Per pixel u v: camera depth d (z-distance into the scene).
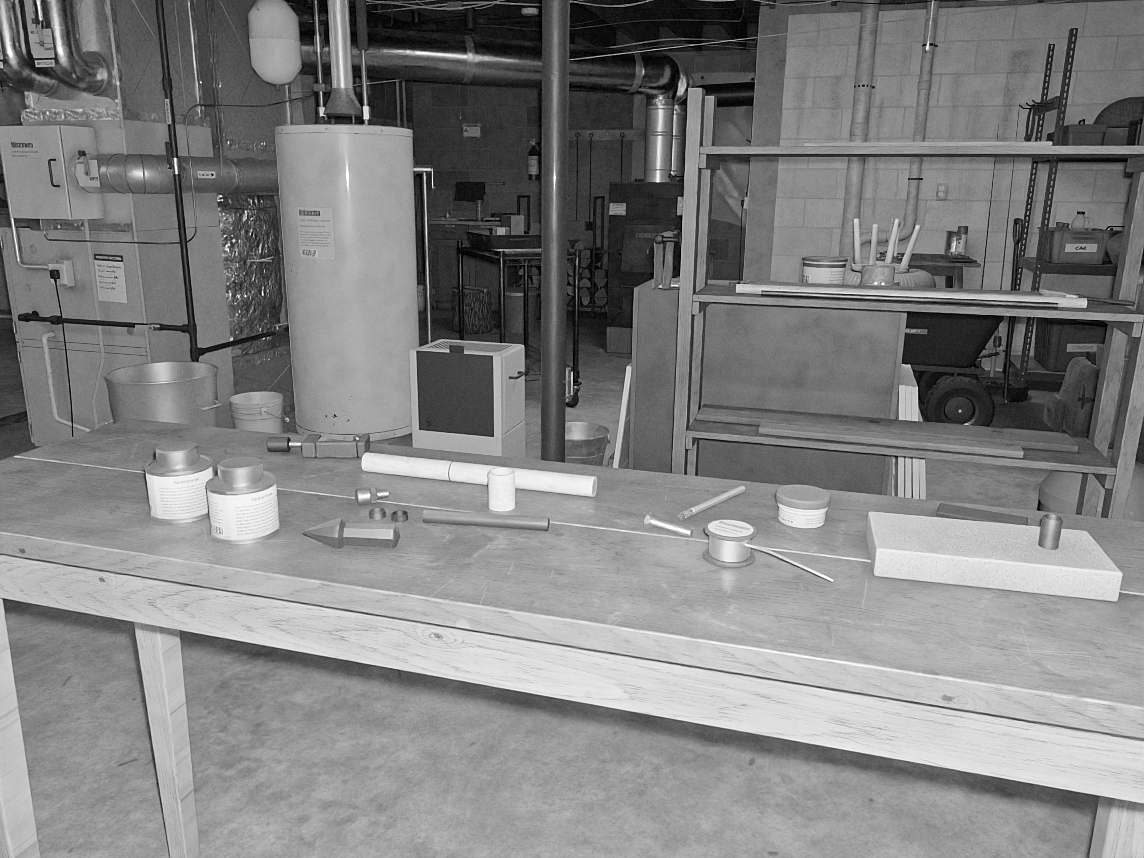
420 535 1.018
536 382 5.764
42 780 1.912
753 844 1.746
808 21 6.080
